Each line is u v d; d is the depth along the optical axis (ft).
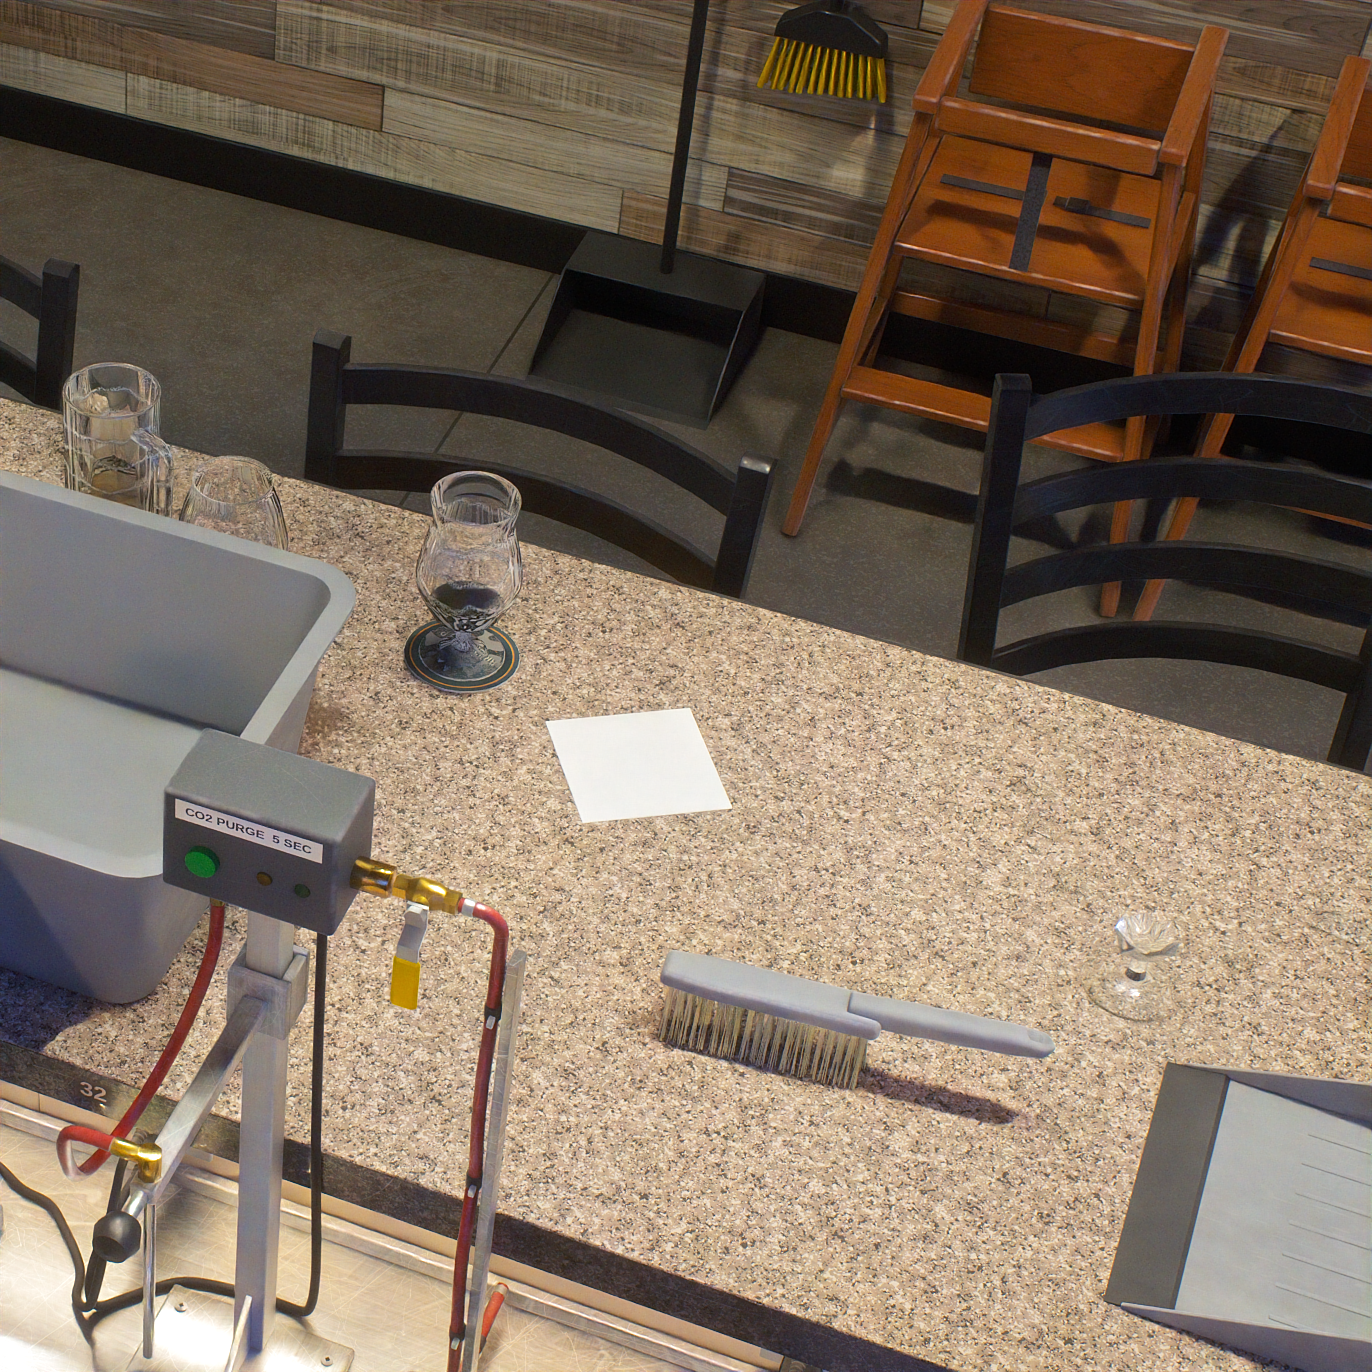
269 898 6.273
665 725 8.254
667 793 8.041
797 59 14.889
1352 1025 7.443
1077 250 13.813
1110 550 10.147
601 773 8.097
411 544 8.860
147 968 7.311
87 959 7.298
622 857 7.852
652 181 15.895
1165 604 14.339
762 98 15.343
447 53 15.930
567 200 16.173
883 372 14.245
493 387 9.745
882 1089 7.248
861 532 14.725
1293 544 14.723
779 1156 7.079
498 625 8.578
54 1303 7.555
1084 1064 7.324
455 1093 7.210
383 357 15.807
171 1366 7.375
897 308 15.439
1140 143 13.016
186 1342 7.431
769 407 15.528
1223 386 9.848
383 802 7.996
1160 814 8.023
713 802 8.018
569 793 8.038
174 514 8.949
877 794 8.061
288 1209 7.728
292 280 16.360
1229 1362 6.649
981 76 14.309
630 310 16.177
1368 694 10.233
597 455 15.173
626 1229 6.901
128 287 16.273
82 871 7.049
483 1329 7.382
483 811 7.977
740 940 7.626
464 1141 7.094
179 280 16.336
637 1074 7.269
